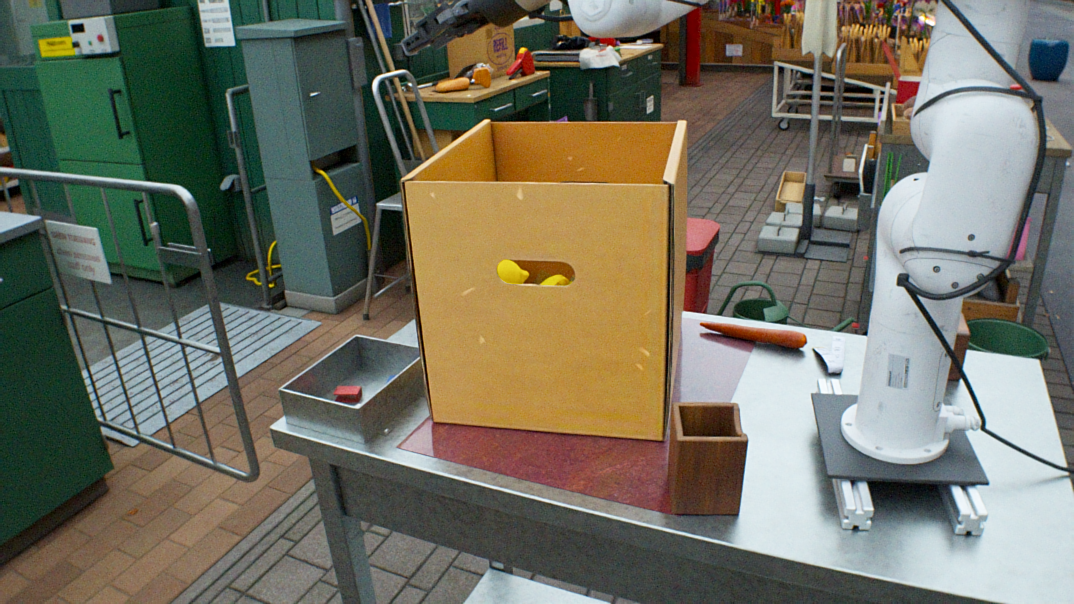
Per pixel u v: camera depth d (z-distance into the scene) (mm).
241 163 3293
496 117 3530
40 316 1985
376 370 1173
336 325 3360
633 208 848
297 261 3444
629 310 899
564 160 1199
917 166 2506
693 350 1184
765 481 881
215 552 2032
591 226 867
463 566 1965
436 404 1014
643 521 830
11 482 1946
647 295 887
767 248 3905
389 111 3511
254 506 2215
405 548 2035
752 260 3846
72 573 1948
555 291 910
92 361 3120
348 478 1069
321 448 1004
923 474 815
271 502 2231
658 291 882
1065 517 779
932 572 727
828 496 848
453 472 927
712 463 804
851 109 7456
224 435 2575
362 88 3565
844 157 5048
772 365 1131
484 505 916
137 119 3491
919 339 788
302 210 3311
